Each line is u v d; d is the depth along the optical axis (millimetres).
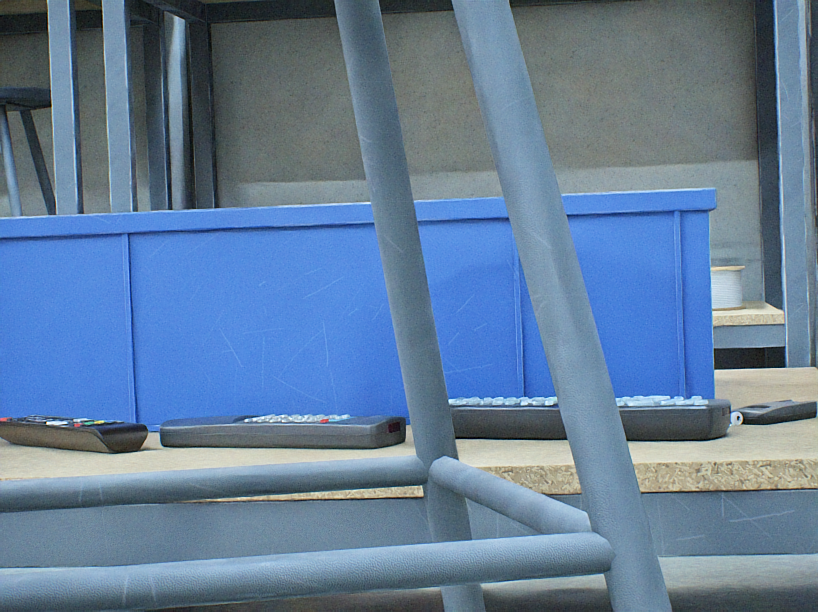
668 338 1422
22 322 1485
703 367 1419
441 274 1442
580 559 696
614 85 3961
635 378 1426
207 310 1466
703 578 1860
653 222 1420
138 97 4091
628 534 699
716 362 3954
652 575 698
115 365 1477
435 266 1442
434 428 979
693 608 1711
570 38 3970
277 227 1457
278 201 4060
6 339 1487
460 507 993
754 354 3944
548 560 693
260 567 672
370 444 1275
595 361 707
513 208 716
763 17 3857
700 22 3935
